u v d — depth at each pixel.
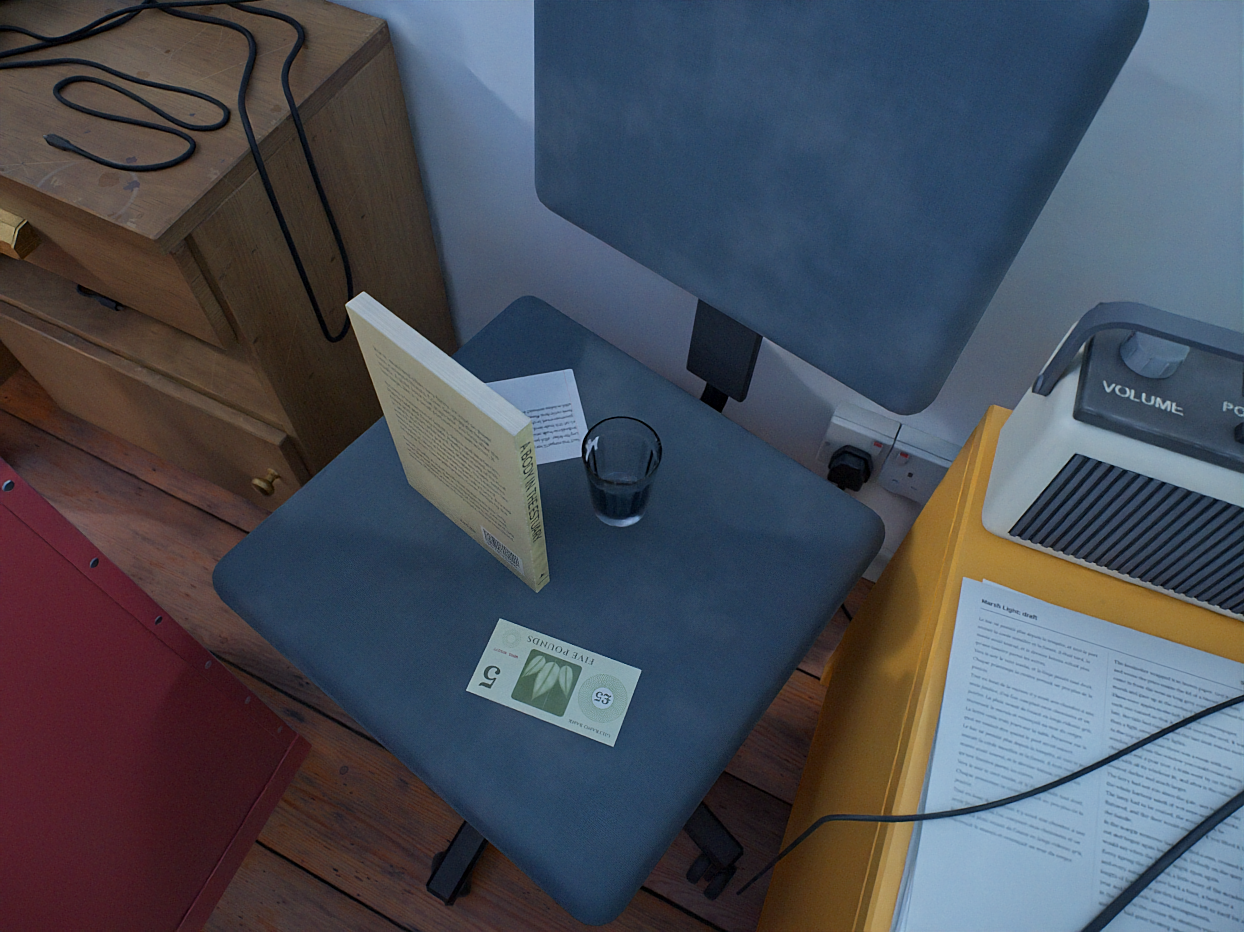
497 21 0.835
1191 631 0.600
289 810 1.113
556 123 0.730
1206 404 0.506
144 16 0.857
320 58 0.828
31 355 1.161
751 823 1.114
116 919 0.870
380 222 0.984
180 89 0.795
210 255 0.770
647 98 0.654
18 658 0.630
